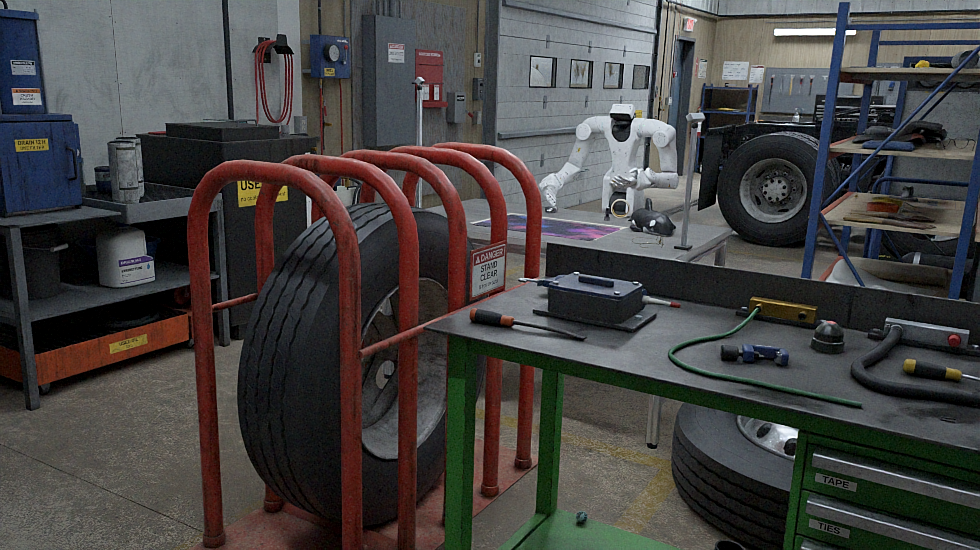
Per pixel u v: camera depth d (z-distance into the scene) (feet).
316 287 7.240
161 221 14.691
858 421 4.480
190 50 15.529
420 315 9.241
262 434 7.355
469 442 6.191
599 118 14.529
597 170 33.047
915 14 39.866
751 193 25.379
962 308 5.856
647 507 9.244
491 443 9.175
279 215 14.870
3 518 8.653
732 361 5.382
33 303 11.835
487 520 8.856
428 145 22.673
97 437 10.566
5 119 11.079
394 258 7.871
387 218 7.863
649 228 11.651
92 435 10.619
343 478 6.988
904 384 4.858
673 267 6.909
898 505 4.592
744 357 5.356
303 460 7.294
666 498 9.463
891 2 40.334
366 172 7.237
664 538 8.632
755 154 24.352
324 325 7.200
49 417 11.125
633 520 8.960
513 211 13.332
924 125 13.298
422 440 8.966
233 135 13.784
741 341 5.813
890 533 4.538
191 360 13.442
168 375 12.756
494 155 9.336
